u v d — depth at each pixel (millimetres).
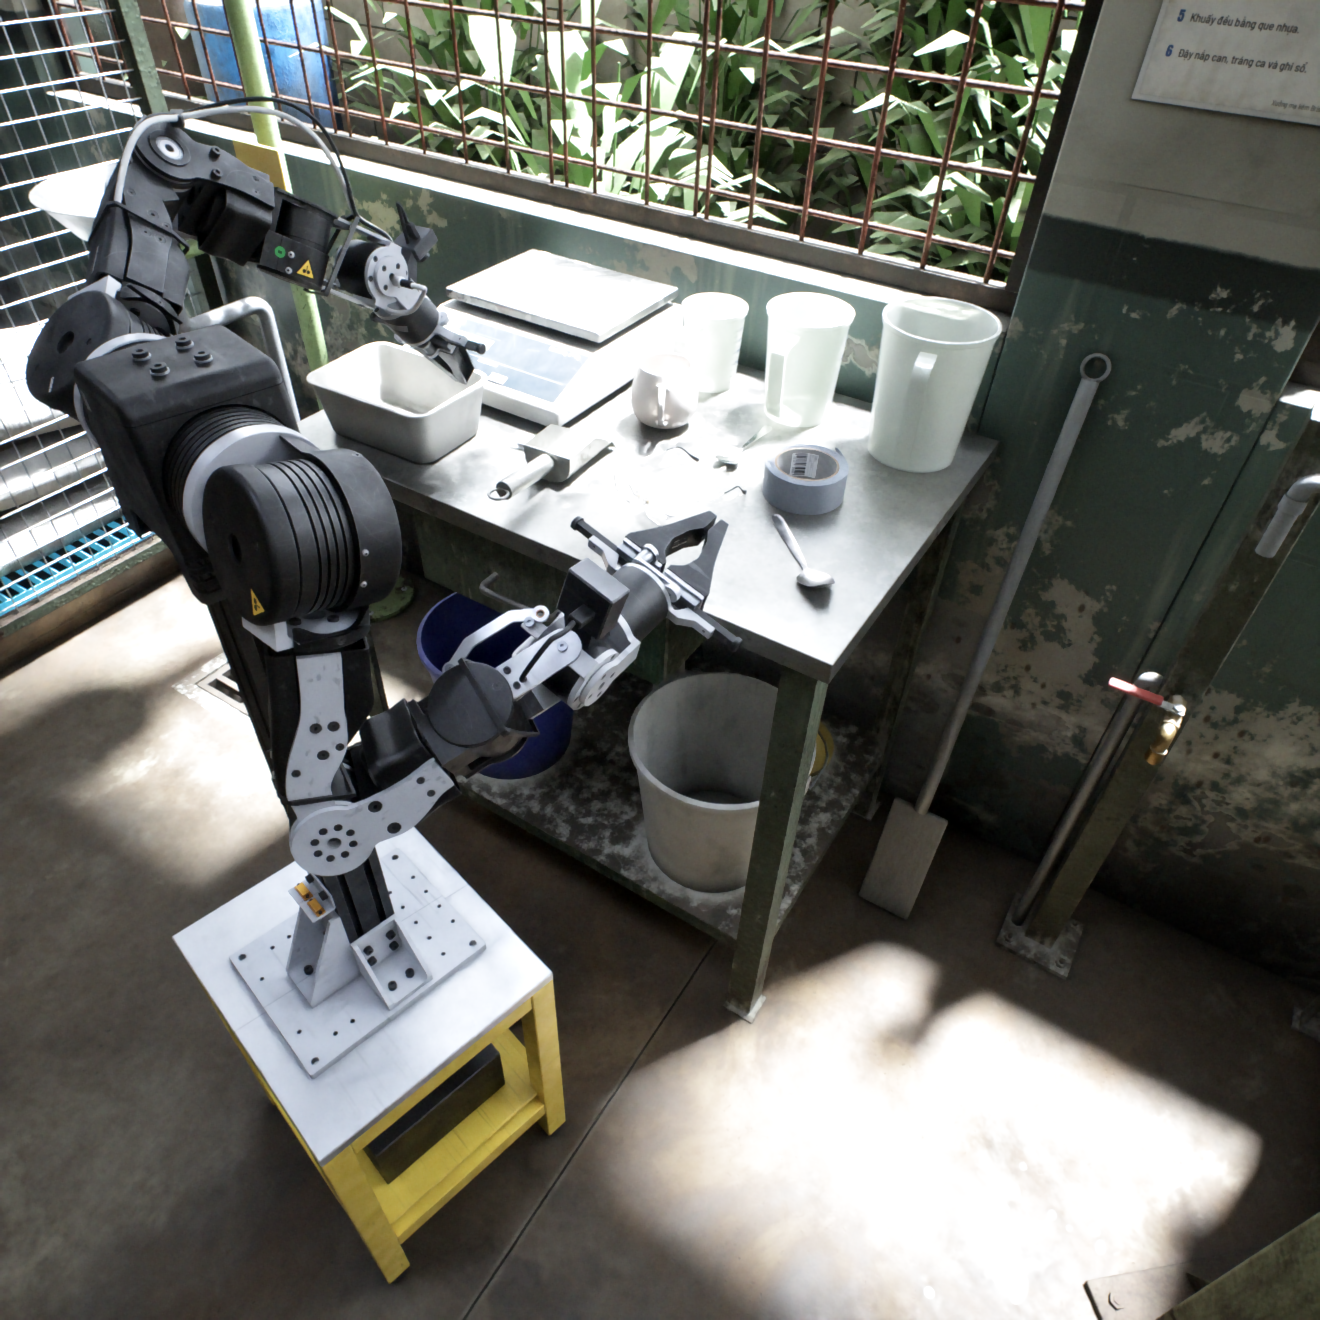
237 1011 1092
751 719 1585
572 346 1388
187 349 651
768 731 1574
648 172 1550
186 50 4324
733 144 4113
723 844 1427
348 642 617
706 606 1075
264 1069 1043
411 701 687
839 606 1082
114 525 2370
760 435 1369
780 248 1488
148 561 2390
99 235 784
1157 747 1246
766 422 1405
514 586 1274
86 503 2244
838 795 1712
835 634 1044
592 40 1472
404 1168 1261
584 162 1613
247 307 1778
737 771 1663
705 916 1516
